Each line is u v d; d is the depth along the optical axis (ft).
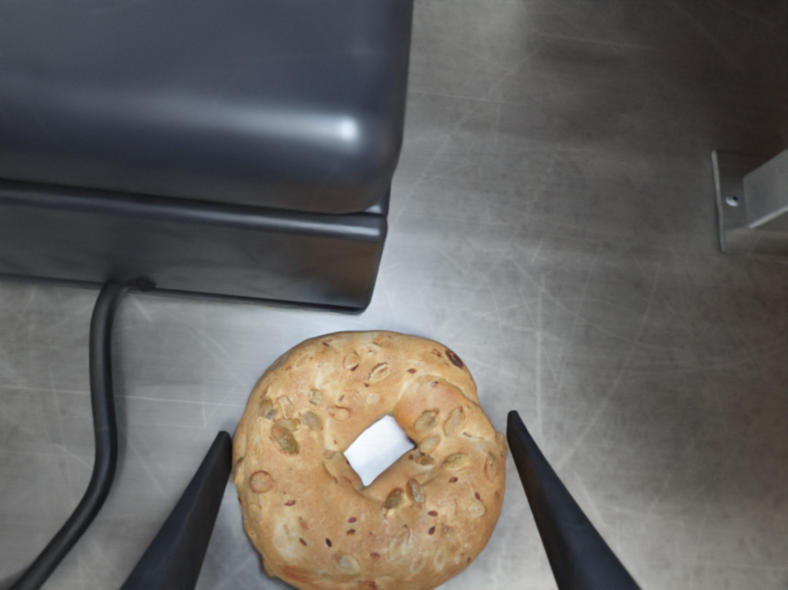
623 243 0.751
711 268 0.753
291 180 0.324
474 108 0.788
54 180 0.348
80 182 0.347
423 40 0.812
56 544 0.548
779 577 0.649
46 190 0.391
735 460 0.683
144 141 0.303
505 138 0.779
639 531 0.649
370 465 0.641
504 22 0.835
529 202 0.755
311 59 0.307
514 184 0.760
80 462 0.614
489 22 0.832
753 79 0.849
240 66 0.302
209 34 0.306
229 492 0.620
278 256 0.460
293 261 0.470
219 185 0.335
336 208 0.355
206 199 0.368
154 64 0.297
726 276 0.752
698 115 0.821
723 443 0.687
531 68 0.816
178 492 0.615
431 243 0.725
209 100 0.298
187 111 0.297
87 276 0.576
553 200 0.759
